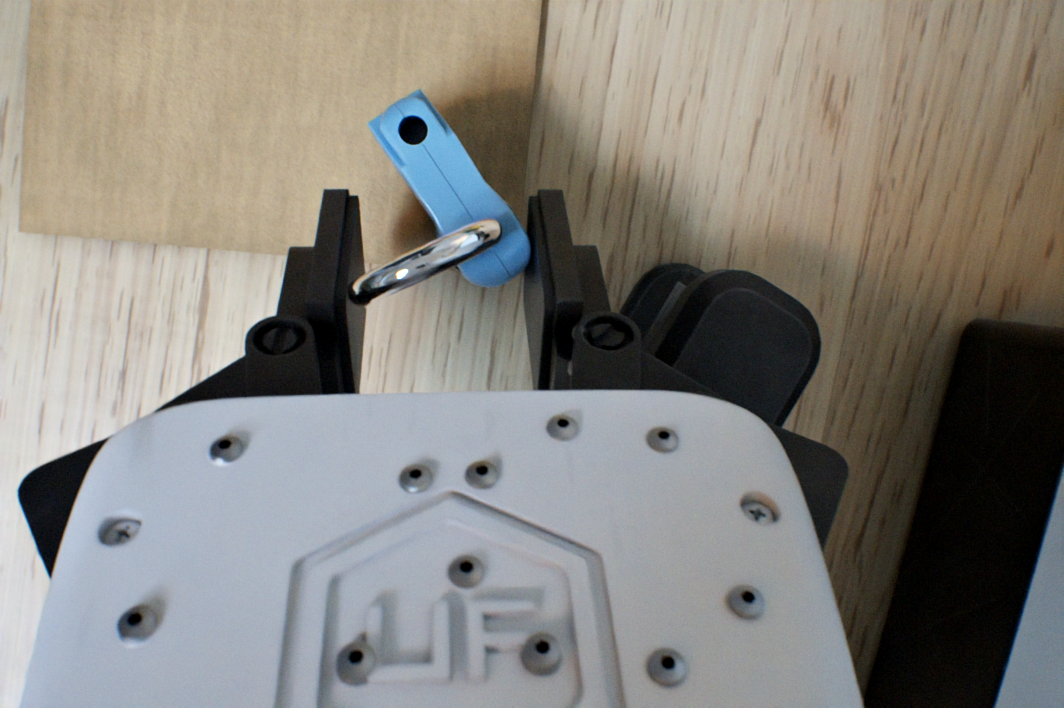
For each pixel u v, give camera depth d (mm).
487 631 102
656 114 236
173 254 227
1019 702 262
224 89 220
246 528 110
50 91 216
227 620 101
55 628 101
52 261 224
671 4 233
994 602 212
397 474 117
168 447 119
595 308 176
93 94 217
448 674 97
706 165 239
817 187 243
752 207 242
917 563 247
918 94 243
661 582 108
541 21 230
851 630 259
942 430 249
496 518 113
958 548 230
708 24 235
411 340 236
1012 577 208
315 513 112
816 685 101
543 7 230
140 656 98
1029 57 245
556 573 109
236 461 118
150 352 230
